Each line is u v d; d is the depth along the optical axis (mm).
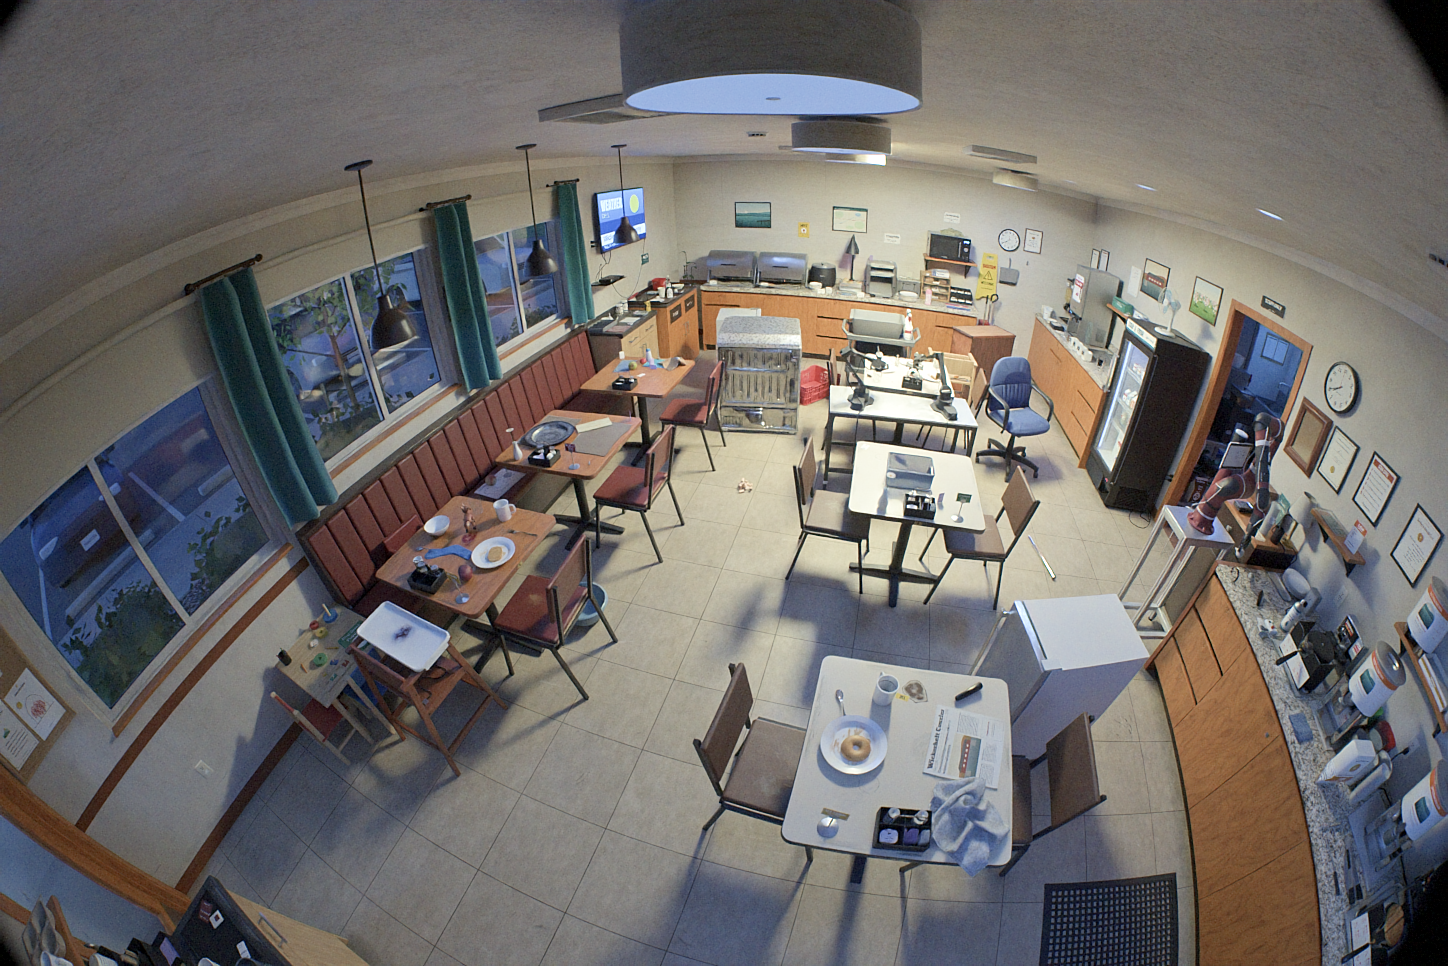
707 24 428
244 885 1292
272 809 1719
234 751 1693
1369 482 970
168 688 1364
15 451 620
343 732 2228
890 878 1647
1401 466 729
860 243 5942
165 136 331
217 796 1512
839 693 1709
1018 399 3998
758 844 1858
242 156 652
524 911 1566
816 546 3490
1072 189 4304
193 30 161
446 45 521
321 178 1409
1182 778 1589
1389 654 584
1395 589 704
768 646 2806
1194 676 1742
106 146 226
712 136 2964
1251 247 1872
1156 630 2472
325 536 2314
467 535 2545
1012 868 1553
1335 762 610
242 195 1046
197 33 170
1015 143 1742
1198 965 730
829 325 6061
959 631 2762
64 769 661
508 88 915
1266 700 1130
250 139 574
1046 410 5161
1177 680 1890
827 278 5967
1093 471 3872
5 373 529
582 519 3716
